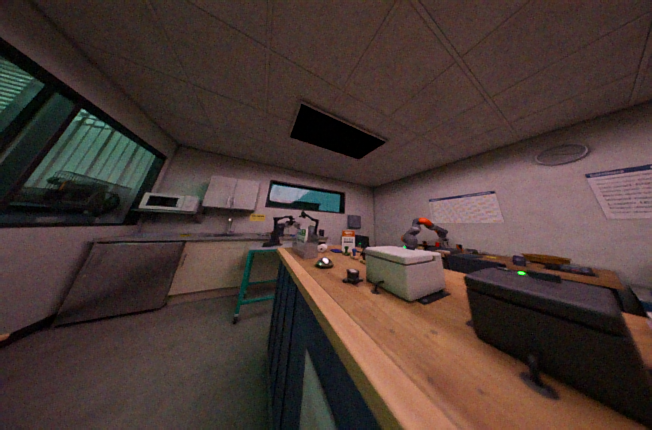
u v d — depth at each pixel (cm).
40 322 103.2
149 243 135.0
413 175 295.9
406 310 31.6
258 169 258.8
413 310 31.7
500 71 99.2
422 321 28.0
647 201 110.8
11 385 69.2
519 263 123.6
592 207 129.2
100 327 107.7
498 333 22.2
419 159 228.4
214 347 94.0
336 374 27.2
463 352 21.2
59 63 88.1
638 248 110.9
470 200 206.1
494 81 105.9
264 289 179.0
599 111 128.5
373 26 79.1
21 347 89.2
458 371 18.4
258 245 155.4
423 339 23.5
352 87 114.3
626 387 14.5
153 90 123.1
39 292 100.0
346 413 23.3
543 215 150.9
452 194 227.9
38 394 66.0
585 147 135.5
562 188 144.0
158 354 87.7
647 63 91.4
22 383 70.1
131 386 70.5
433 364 19.2
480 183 200.3
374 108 133.7
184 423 58.3
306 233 92.1
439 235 203.6
